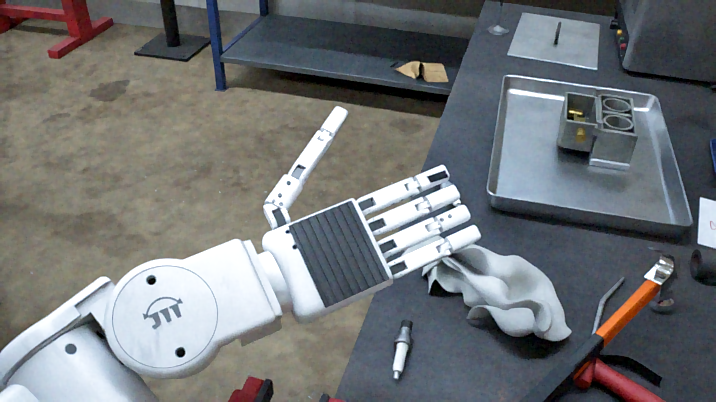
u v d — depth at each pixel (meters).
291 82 3.253
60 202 2.404
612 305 0.790
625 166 1.025
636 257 0.864
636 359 0.699
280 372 1.789
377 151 2.737
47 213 2.347
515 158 1.053
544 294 0.773
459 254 0.821
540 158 1.055
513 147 1.081
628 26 1.337
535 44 1.447
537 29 1.523
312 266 0.493
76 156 2.664
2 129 2.838
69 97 3.093
